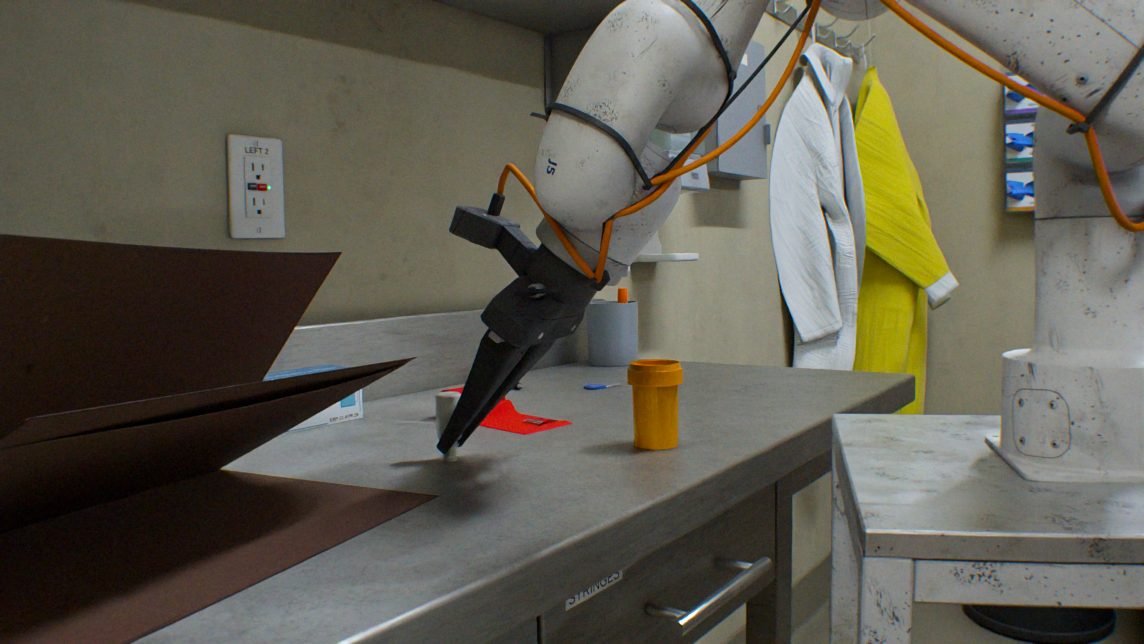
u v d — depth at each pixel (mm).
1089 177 549
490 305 626
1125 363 530
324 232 1014
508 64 1280
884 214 2395
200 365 564
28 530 525
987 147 2529
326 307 1019
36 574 447
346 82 1034
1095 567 428
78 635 368
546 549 492
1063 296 554
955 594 446
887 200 2395
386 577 449
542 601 485
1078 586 430
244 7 915
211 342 556
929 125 2628
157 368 526
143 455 476
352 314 1052
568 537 511
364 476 668
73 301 425
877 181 2415
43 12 740
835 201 2120
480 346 650
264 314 588
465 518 554
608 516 551
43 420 323
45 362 437
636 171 593
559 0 1162
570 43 1331
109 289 441
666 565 674
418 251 1140
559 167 578
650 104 561
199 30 872
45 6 741
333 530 530
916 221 2366
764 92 1874
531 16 1237
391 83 1093
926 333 2530
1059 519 454
